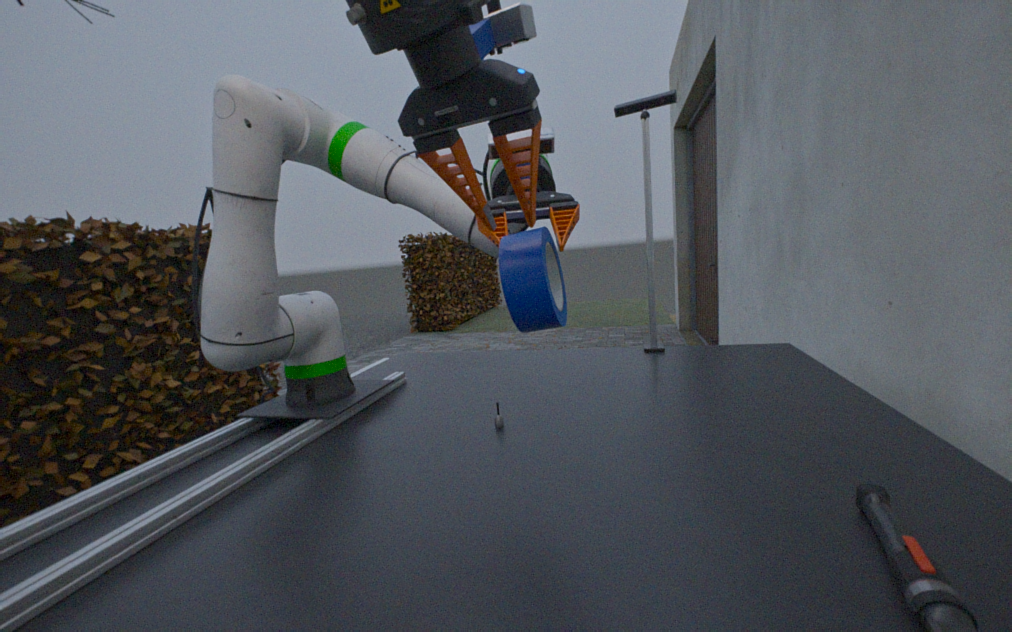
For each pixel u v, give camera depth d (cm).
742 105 217.6
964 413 82.8
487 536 51.3
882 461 59.5
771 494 54.4
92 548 51.4
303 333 89.1
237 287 74.4
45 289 205.4
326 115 82.2
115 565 52.2
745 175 218.3
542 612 39.9
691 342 461.6
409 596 43.2
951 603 33.0
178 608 44.5
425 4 27.6
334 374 97.9
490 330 645.1
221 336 75.8
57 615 45.1
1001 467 75.1
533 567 45.6
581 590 42.0
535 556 47.2
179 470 77.2
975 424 80.3
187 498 60.9
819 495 53.3
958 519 46.9
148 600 46.0
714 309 406.7
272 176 73.9
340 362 99.6
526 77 32.6
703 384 96.6
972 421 81.0
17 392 194.3
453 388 110.7
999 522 45.9
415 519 56.0
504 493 60.2
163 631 41.7
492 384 111.0
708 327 441.8
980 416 79.1
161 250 253.9
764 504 52.5
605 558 46.0
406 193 82.5
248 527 57.7
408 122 37.6
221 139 68.8
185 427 261.1
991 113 73.7
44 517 59.4
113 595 47.2
